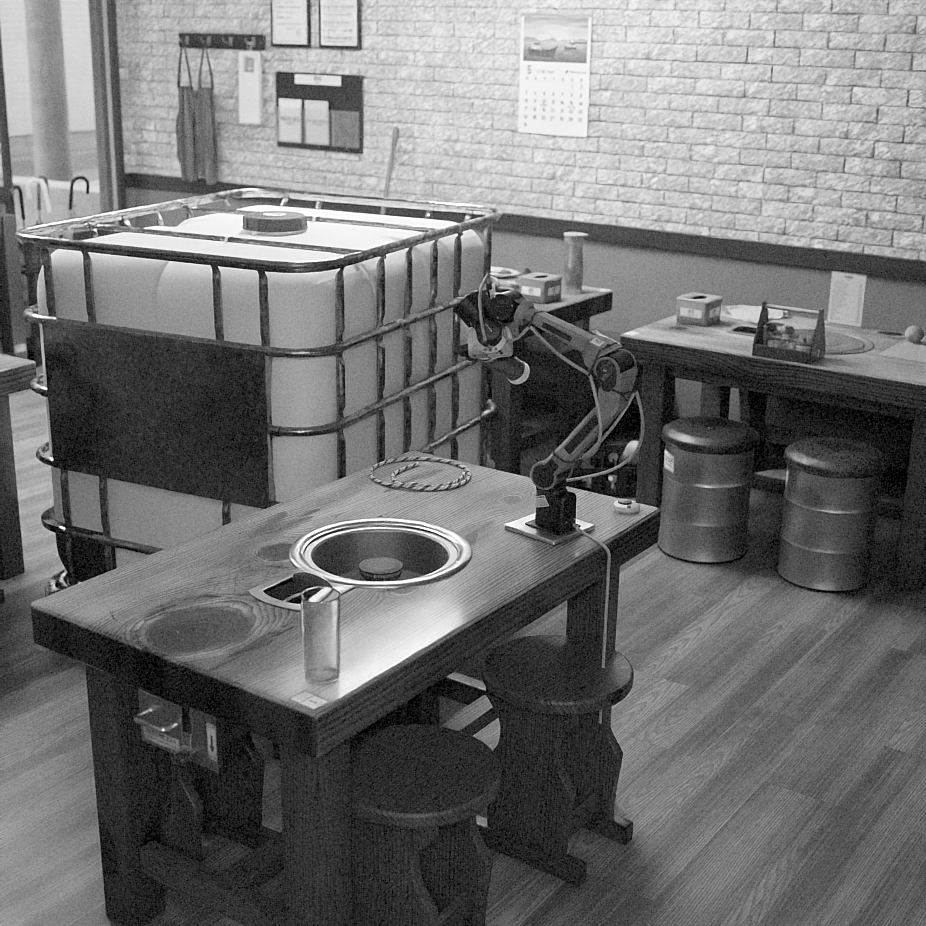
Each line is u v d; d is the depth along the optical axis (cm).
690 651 402.8
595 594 307.7
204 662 232.8
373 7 647.9
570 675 291.5
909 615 429.6
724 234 574.2
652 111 578.9
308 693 222.8
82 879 291.4
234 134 719.0
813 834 312.6
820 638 412.6
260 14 688.4
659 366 480.6
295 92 686.5
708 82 561.1
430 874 272.3
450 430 431.3
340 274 350.3
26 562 458.4
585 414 573.3
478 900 267.2
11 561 443.9
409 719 351.4
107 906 278.2
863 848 307.4
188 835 283.2
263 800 322.5
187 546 283.0
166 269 364.0
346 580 265.9
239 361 352.1
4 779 328.7
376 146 667.6
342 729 223.2
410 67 644.3
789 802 325.4
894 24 512.6
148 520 386.1
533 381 623.3
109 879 275.2
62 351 377.8
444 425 425.7
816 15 528.8
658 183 585.7
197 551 280.5
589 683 288.1
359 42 655.4
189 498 377.1
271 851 272.4
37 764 335.7
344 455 366.0
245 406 355.3
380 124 662.6
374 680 228.3
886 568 466.5
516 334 504.9
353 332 364.9
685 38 562.0
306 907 241.1
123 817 266.7
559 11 592.8
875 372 434.2
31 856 298.9
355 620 250.0
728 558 468.8
